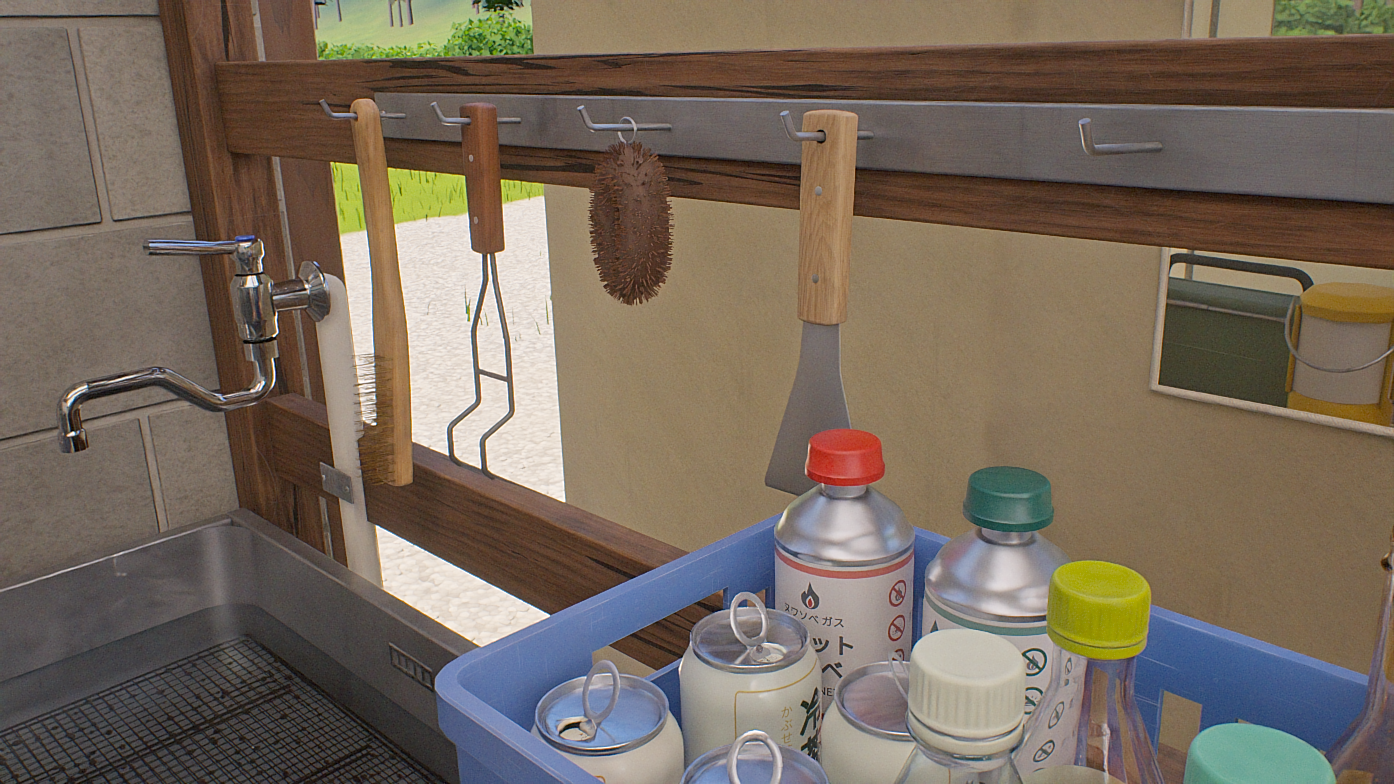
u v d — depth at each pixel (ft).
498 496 3.161
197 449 4.273
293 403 4.063
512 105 2.657
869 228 4.144
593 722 1.511
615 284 2.278
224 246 3.277
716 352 4.878
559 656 1.660
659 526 5.417
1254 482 3.358
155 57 3.908
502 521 3.155
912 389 4.172
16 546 3.887
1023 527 1.557
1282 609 3.388
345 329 3.570
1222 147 1.560
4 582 3.690
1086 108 1.683
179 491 4.254
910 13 3.814
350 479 3.627
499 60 2.685
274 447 4.161
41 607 3.731
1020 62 1.760
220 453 4.340
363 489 3.722
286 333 4.143
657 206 2.212
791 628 1.737
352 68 3.162
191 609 4.089
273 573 3.980
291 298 3.424
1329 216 1.503
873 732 1.464
